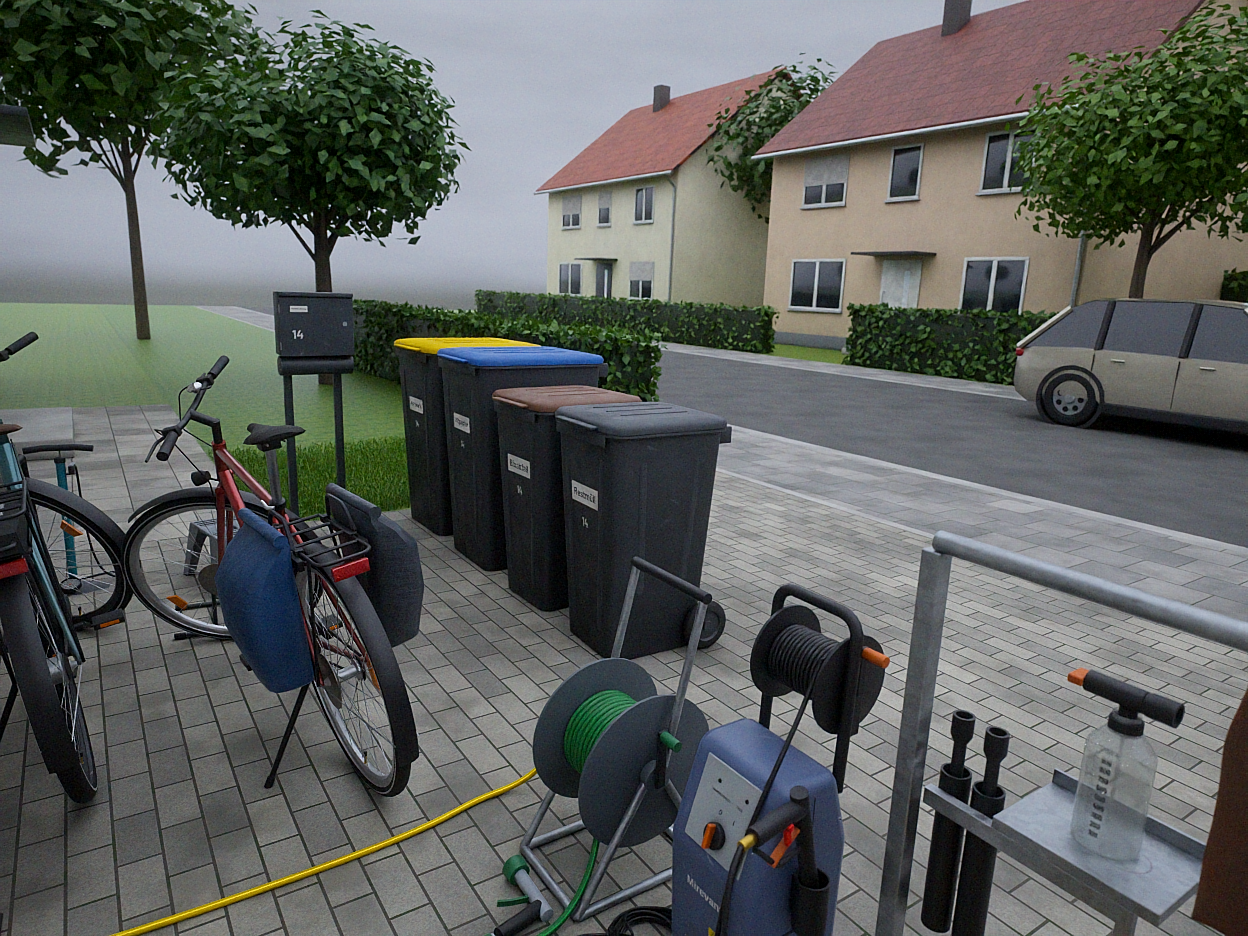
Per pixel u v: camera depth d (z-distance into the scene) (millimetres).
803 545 4615
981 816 1291
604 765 1807
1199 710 2888
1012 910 1905
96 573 3790
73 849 1988
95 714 2593
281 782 2282
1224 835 954
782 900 1443
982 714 2803
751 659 1577
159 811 2140
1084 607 3830
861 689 1478
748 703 2818
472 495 4011
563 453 3176
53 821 2086
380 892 1887
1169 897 1101
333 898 1863
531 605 3605
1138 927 1867
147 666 2920
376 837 2072
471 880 1935
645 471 2917
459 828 2118
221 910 1816
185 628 3087
